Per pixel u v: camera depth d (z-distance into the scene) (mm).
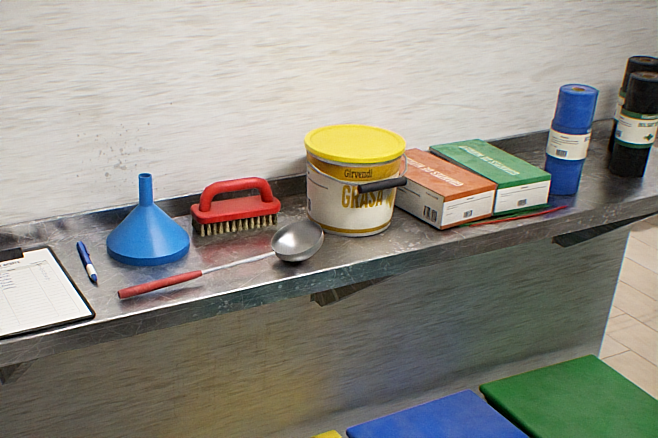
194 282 1372
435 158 1669
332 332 1900
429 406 2046
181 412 1817
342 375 1974
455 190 1527
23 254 1442
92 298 1327
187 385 1791
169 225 1444
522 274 2083
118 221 1539
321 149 1468
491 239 1545
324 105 1630
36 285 1351
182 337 1731
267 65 1542
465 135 1812
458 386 2168
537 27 1765
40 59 1367
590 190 1704
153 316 1307
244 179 1521
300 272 1403
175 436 1840
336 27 1567
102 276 1388
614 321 3578
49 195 1475
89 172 1488
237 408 1880
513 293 2100
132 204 1537
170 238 1434
